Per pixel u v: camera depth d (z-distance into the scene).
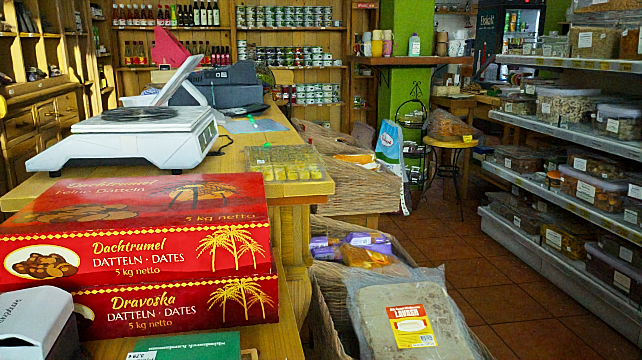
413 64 3.851
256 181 0.949
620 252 2.120
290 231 1.145
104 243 0.714
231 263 0.751
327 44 5.783
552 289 2.499
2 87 2.556
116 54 5.307
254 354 0.684
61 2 3.821
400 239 3.134
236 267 0.754
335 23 5.494
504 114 2.901
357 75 5.702
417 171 3.809
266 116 2.022
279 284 0.919
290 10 5.353
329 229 1.984
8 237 0.691
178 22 5.441
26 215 0.766
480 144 4.238
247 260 0.753
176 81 1.502
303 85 5.612
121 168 1.197
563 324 2.196
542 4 6.177
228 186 0.919
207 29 5.505
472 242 3.085
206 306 0.763
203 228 0.729
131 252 0.723
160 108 1.240
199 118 1.214
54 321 0.612
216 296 0.761
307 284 1.251
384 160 3.619
